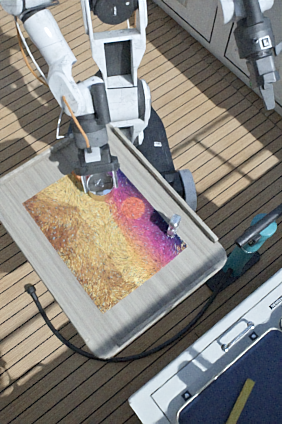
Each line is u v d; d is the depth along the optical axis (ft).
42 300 5.751
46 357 5.451
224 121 6.982
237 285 5.857
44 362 5.426
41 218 3.763
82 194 3.863
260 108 7.117
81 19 7.903
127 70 4.294
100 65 3.986
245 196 6.420
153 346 5.517
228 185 6.495
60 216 3.773
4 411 5.190
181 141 6.816
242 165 6.642
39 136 6.833
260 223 4.280
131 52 4.047
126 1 3.579
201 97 7.181
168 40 7.705
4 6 3.014
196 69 7.431
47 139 6.811
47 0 3.099
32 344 5.515
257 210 6.326
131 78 4.311
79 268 3.577
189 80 7.329
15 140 6.799
